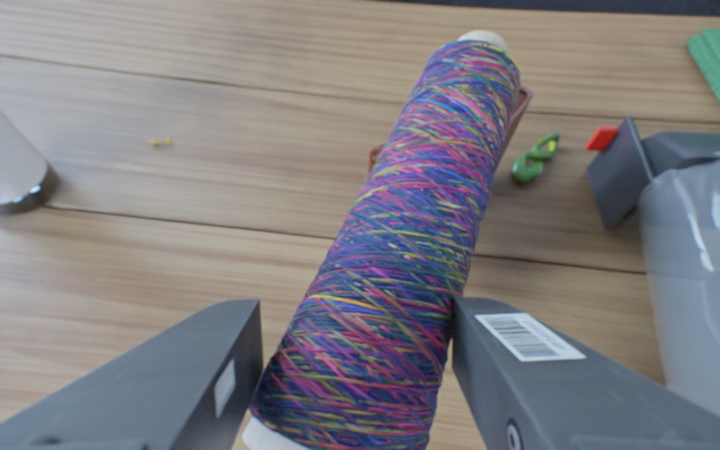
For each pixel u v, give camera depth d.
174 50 0.408
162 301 0.276
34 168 0.296
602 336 0.269
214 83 0.389
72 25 0.421
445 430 0.239
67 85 0.379
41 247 0.296
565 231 0.309
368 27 0.433
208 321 0.119
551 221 0.314
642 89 0.387
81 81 0.382
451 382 0.252
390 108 0.374
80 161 0.335
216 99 0.375
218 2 0.449
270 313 0.273
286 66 0.400
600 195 0.311
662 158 0.259
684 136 0.261
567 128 0.363
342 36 0.425
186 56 0.404
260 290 0.281
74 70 0.389
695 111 0.373
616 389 0.087
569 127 0.363
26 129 0.351
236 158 0.341
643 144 0.276
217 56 0.405
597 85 0.390
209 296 0.278
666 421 0.079
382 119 0.367
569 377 0.091
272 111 0.370
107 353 0.259
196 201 0.318
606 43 0.420
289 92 0.386
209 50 0.409
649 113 0.372
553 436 0.074
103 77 0.385
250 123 0.361
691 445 0.063
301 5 0.450
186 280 0.284
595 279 0.290
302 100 0.377
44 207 0.314
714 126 0.364
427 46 0.419
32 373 0.253
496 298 0.281
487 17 0.443
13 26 0.417
